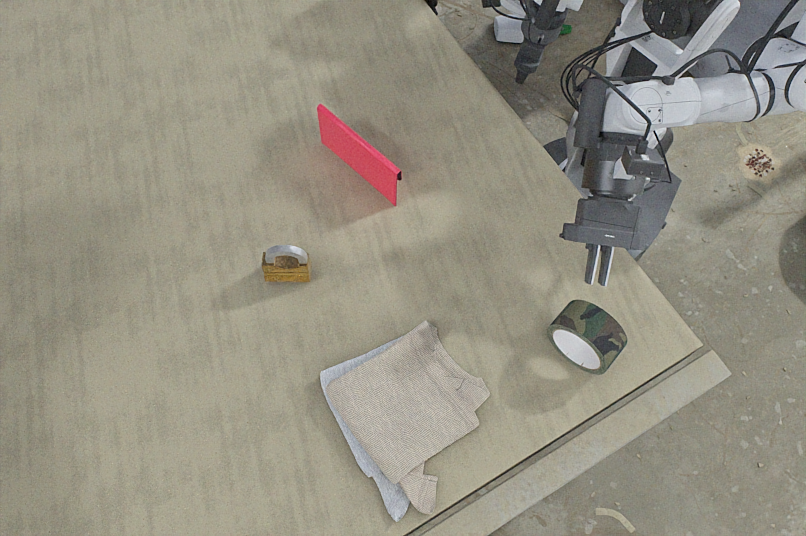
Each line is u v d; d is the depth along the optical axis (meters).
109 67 1.277
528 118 2.370
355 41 1.322
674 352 1.057
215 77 1.273
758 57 0.924
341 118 1.239
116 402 1.000
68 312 1.060
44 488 0.944
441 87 1.277
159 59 1.289
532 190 1.181
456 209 1.160
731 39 2.176
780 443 1.893
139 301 1.071
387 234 1.136
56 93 1.247
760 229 2.196
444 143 1.220
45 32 1.311
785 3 1.951
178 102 1.245
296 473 0.962
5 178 1.164
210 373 1.023
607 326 0.962
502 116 1.251
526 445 0.988
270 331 1.055
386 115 1.245
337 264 1.109
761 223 2.206
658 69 1.339
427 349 1.026
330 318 1.067
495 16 2.579
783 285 2.110
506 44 2.518
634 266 1.122
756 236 2.184
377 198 1.166
